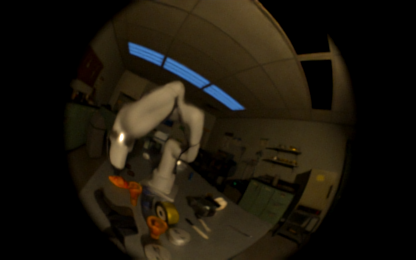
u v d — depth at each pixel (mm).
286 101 1666
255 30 680
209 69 1830
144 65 2167
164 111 249
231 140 3652
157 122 233
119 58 1607
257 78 1542
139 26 719
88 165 621
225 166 2829
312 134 1504
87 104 703
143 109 189
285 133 2179
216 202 466
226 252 150
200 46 1272
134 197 239
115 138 162
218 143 4148
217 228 312
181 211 375
